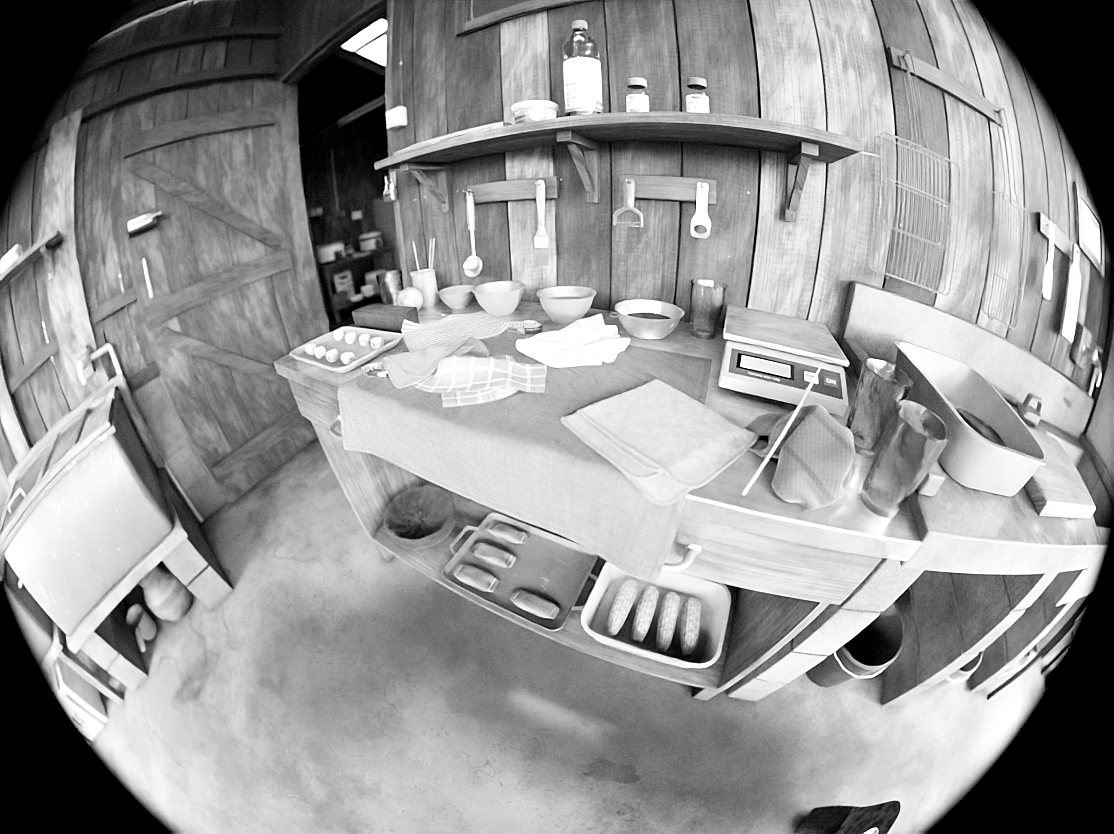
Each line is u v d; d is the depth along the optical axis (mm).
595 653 748
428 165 814
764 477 357
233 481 1298
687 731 606
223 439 1237
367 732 590
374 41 2030
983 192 260
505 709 708
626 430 435
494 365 577
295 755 449
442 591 1047
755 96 488
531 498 453
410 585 1059
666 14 452
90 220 403
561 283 929
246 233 1135
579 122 526
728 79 493
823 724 488
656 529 366
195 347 1035
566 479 405
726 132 467
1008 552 137
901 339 530
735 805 366
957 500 230
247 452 1357
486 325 822
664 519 359
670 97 573
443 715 678
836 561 303
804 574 333
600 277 872
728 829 302
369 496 1054
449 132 832
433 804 432
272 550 1108
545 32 580
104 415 478
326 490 1446
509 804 457
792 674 510
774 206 597
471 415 492
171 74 416
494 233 942
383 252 4366
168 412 979
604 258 843
